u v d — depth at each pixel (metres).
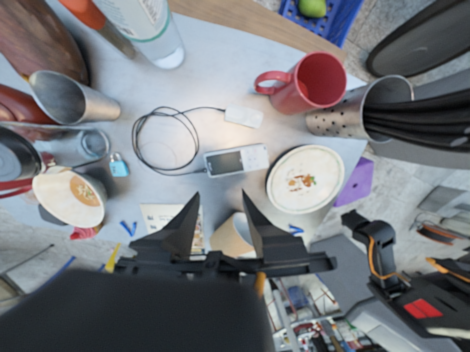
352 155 0.300
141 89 0.207
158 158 0.263
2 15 0.126
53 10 0.141
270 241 0.082
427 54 0.465
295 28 0.325
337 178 0.301
